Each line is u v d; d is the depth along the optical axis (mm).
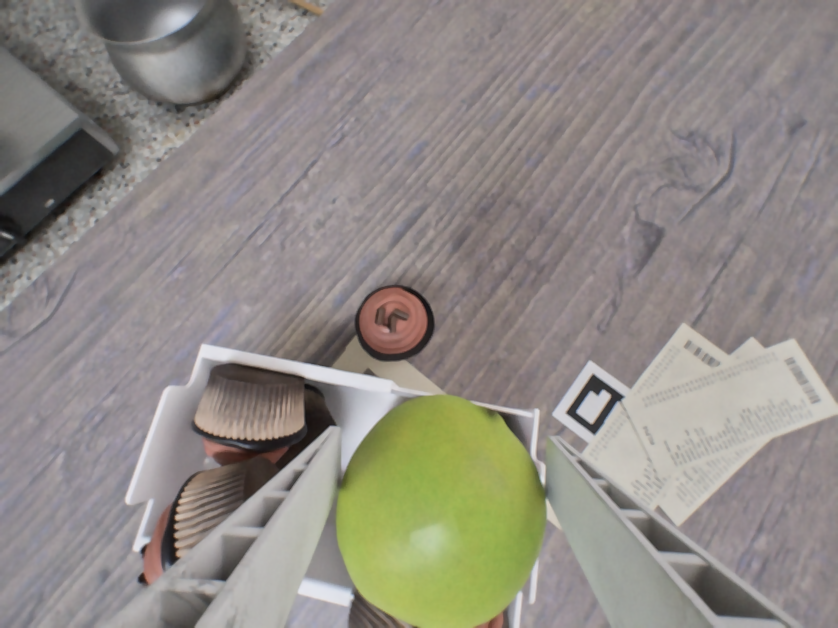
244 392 196
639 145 369
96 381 334
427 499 96
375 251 354
